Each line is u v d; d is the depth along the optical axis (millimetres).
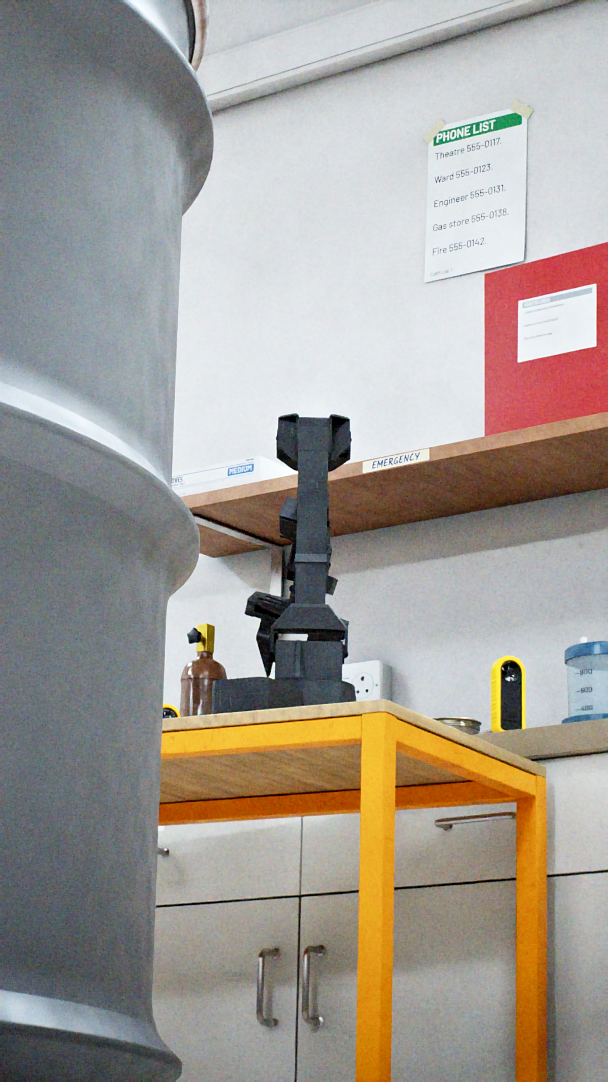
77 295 1250
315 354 4753
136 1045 1183
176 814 3713
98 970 1190
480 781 3338
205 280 4978
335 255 4788
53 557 1201
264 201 4938
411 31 4756
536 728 3515
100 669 1225
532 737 3515
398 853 3624
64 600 1203
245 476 4467
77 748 1196
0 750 1147
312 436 3494
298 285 4825
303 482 3481
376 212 4754
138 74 1330
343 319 4733
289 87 4970
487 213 4587
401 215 4714
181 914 3838
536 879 3398
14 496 1185
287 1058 3645
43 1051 1119
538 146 4559
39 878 1154
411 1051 3519
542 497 4328
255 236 4927
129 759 1249
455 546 4436
